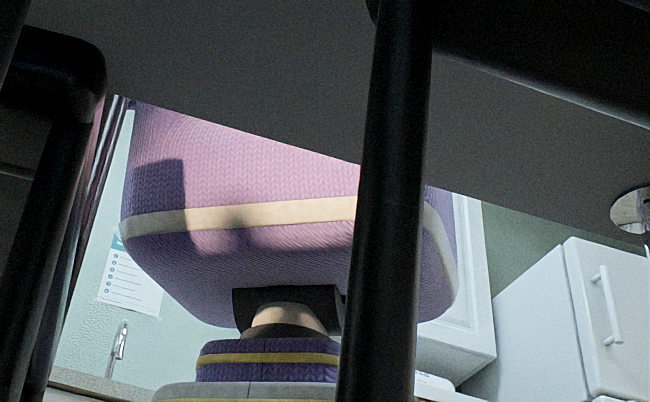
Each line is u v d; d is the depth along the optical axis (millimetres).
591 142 796
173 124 1115
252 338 977
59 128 418
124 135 3176
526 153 822
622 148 796
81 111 418
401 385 227
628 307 2332
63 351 2580
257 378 936
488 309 2705
